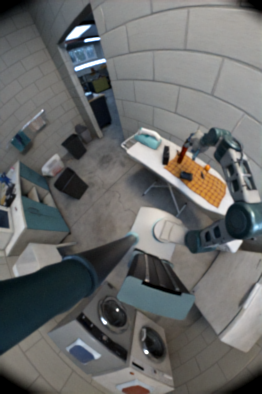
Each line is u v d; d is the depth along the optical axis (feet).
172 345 1.650
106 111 6.990
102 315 1.779
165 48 0.805
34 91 2.837
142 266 1.026
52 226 3.685
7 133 3.102
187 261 3.695
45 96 3.520
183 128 2.245
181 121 2.118
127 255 4.207
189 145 1.396
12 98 2.178
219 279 2.298
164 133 2.891
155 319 2.697
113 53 1.310
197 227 4.211
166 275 0.930
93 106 5.920
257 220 0.368
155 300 0.588
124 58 1.362
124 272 3.901
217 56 0.489
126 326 1.747
